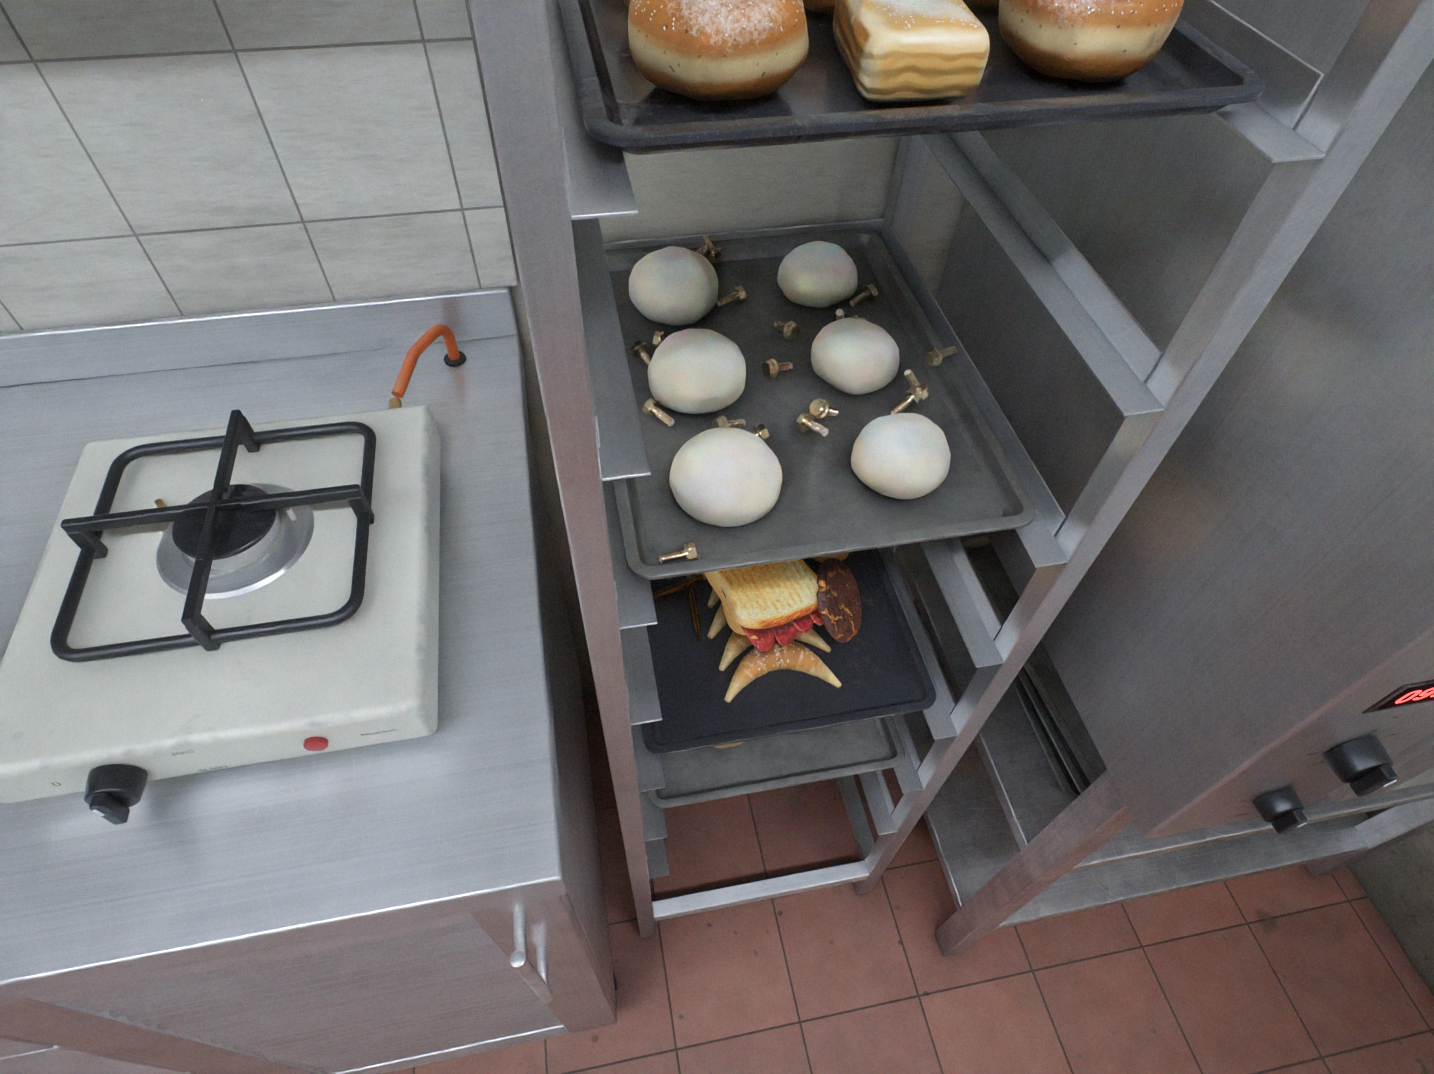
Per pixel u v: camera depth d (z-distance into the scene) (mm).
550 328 373
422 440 724
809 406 731
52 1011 623
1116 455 557
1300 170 392
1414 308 438
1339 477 495
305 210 768
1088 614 773
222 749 558
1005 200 646
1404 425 452
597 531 494
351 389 853
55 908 537
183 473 693
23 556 712
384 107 711
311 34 658
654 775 850
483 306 875
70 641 590
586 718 1598
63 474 772
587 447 437
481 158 760
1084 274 561
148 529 655
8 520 737
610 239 858
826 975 1327
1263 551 559
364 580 613
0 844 562
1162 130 598
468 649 664
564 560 1276
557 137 307
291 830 571
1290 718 556
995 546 936
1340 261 476
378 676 578
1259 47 403
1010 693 1141
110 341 826
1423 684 519
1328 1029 1294
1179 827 722
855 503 661
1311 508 517
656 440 701
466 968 775
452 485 773
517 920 643
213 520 609
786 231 881
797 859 1440
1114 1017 1298
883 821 1147
